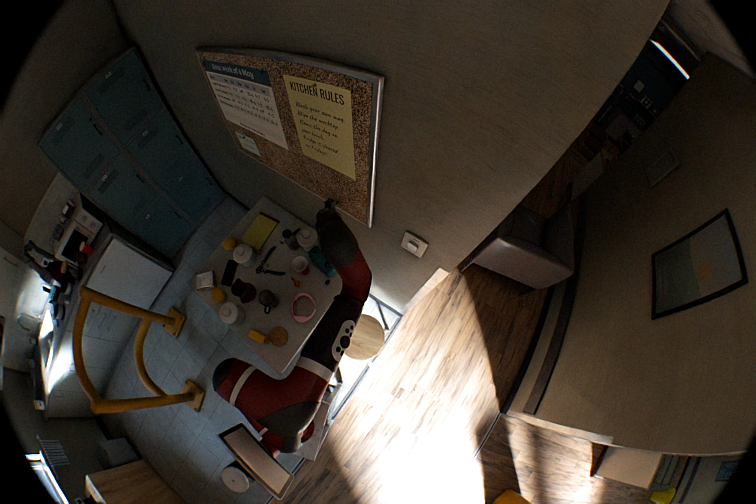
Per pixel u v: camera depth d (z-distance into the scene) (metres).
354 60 0.355
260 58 0.415
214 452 1.252
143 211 1.326
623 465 0.992
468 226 0.577
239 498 1.100
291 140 0.662
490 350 1.835
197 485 1.053
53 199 0.576
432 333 1.860
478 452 1.476
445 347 1.823
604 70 0.155
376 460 1.424
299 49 0.377
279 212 1.331
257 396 0.378
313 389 0.438
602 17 0.103
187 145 1.440
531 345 1.840
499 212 0.477
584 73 0.178
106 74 0.475
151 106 0.946
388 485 1.336
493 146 0.363
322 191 0.834
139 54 0.655
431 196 0.569
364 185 0.655
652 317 0.739
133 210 1.224
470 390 1.694
